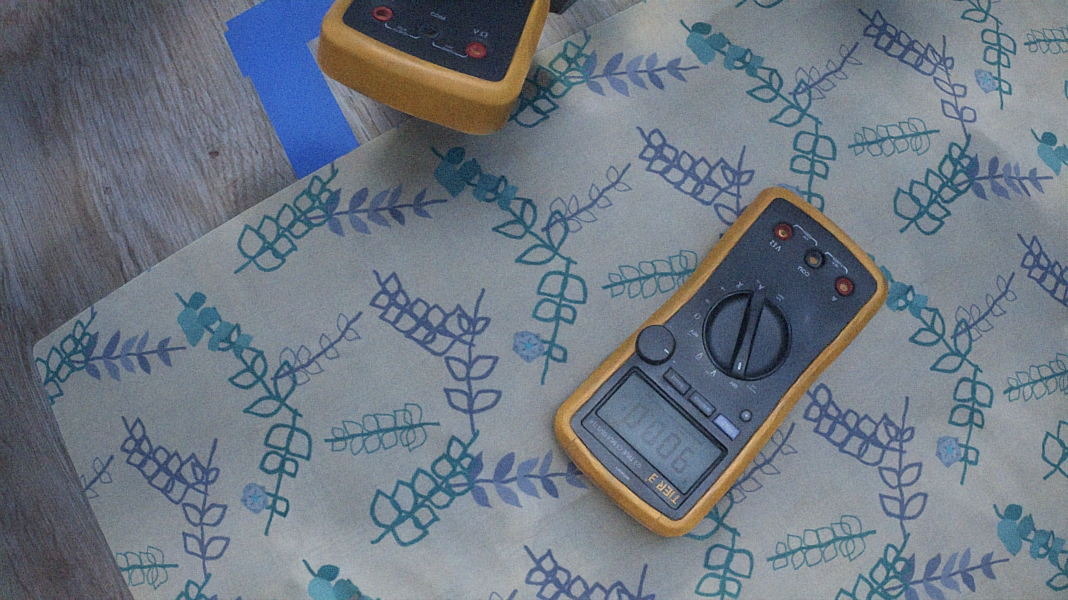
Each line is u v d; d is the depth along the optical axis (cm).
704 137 50.0
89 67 53.3
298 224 49.5
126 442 46.6
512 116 50.7
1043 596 42.3
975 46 51.2
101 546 45.1
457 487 45.4
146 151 51.3
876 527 44.0
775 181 49.1
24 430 47.0
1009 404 45.3
